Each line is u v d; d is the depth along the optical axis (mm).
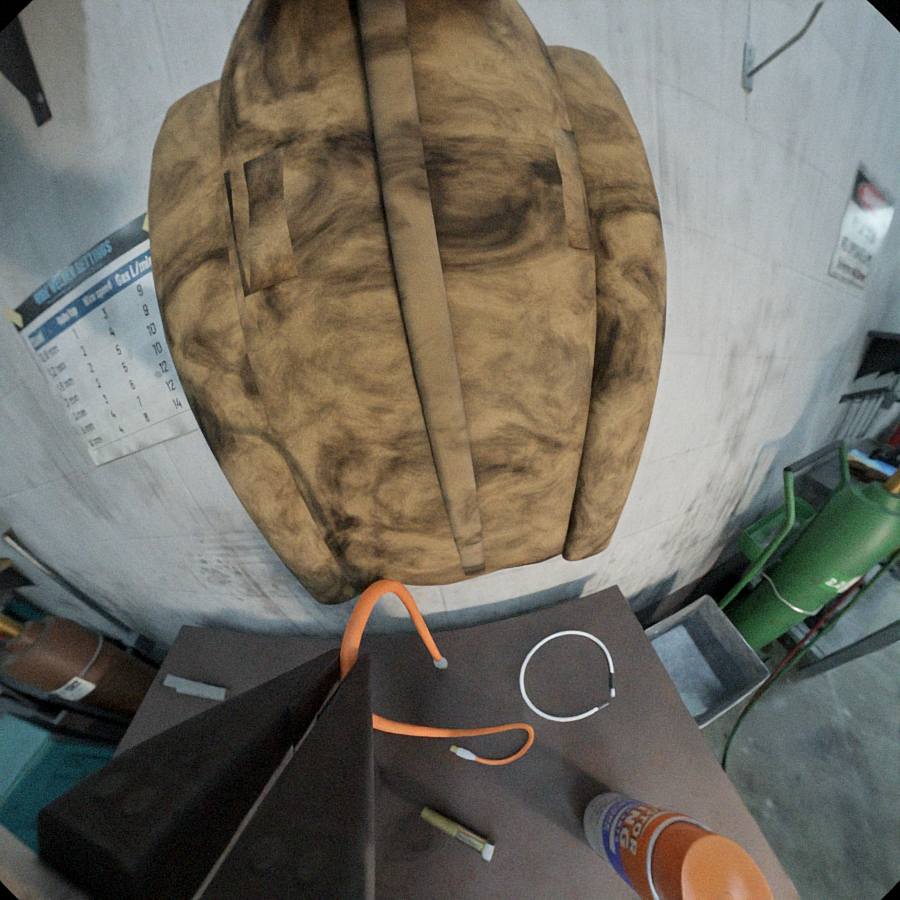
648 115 146
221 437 208
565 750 260
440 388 213
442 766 265
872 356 357
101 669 311
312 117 94
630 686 322
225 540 395
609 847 106
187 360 170
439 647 474
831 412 494
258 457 224
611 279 189
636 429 263
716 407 388
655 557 615
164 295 139
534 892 109
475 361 216
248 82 70
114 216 128
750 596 551
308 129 98
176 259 125
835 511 301
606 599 499
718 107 126
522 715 330
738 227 214
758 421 431
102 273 151
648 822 96
